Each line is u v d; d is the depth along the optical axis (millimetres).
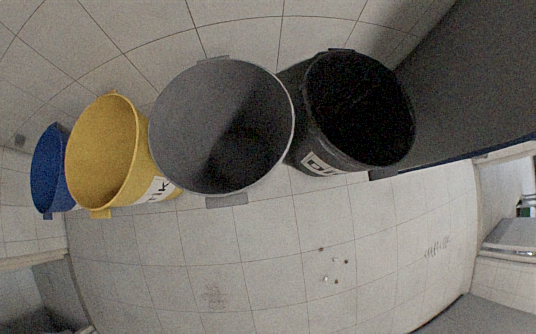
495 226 904
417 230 951
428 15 302
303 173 1012
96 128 590
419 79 537
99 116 565
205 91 633
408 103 492
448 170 1009
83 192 506
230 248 955
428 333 657
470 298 652
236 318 888
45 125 514
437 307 830
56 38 204
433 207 970
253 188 1002
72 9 164
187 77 522
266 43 525
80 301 850
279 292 915
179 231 967
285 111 534
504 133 202
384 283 904
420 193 987
